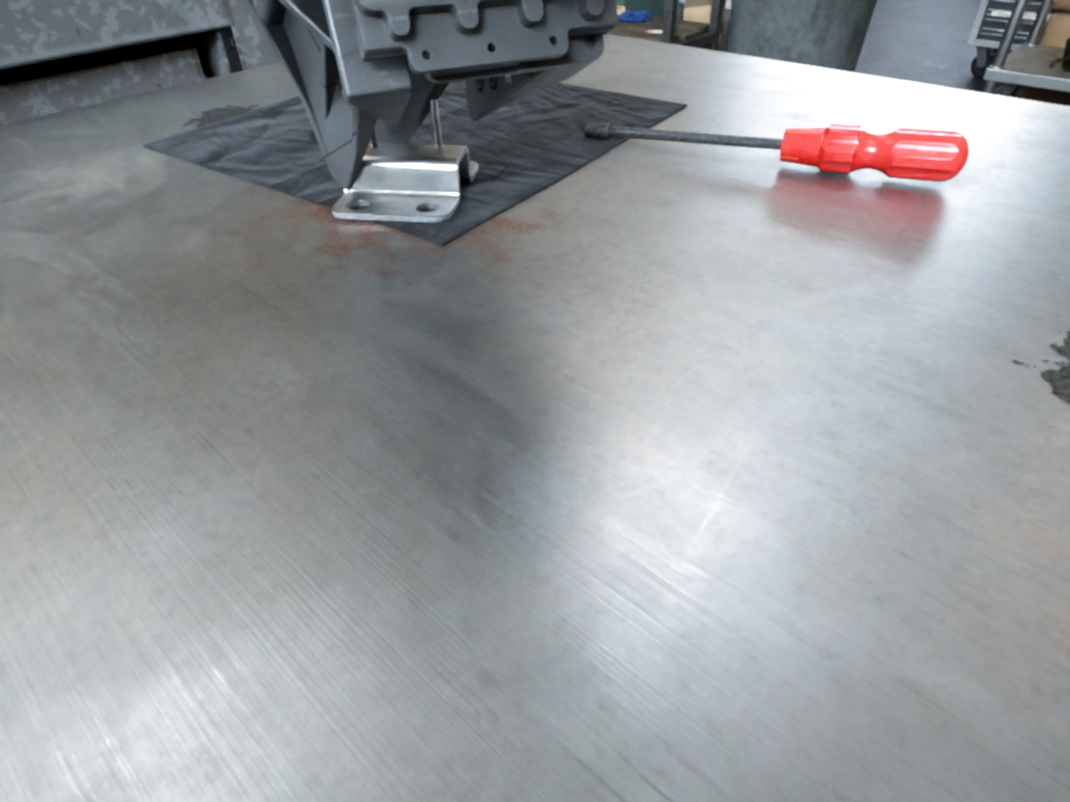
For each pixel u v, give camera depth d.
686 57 0.579
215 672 0.154
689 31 2.895
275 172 0.391
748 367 0.237
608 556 0.176
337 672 0.153
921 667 0.150
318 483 0.199
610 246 0.311
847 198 0.345
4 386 0.240
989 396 0.221
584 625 0.160
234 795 0.133
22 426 0.223
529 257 0.305
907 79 3.546
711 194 0.353
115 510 0.193
